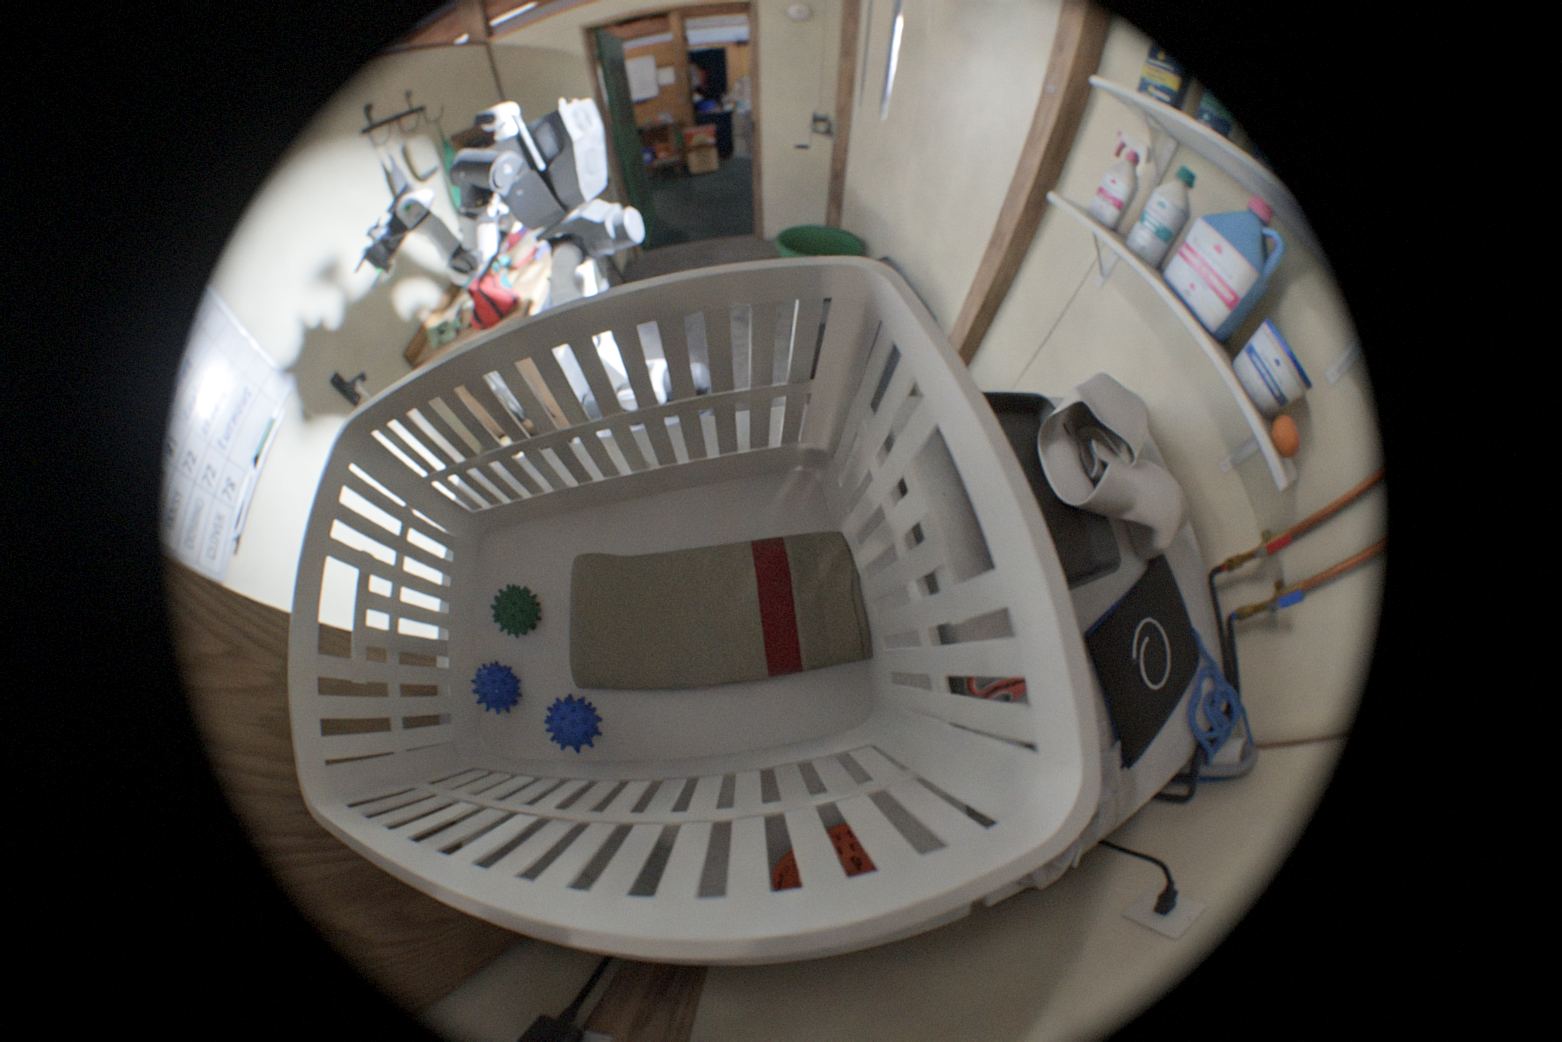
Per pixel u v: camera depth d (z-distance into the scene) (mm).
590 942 74
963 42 352
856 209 1778
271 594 294
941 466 461
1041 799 115
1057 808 103
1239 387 202
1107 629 355
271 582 300
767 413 366
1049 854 88
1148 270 301
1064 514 430
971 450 182
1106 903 160
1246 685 245
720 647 341
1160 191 193
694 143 2943
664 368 1363
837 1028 127
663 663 334
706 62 2380
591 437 341
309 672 121
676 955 76
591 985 169
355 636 189
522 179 475
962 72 474
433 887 69
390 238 355
